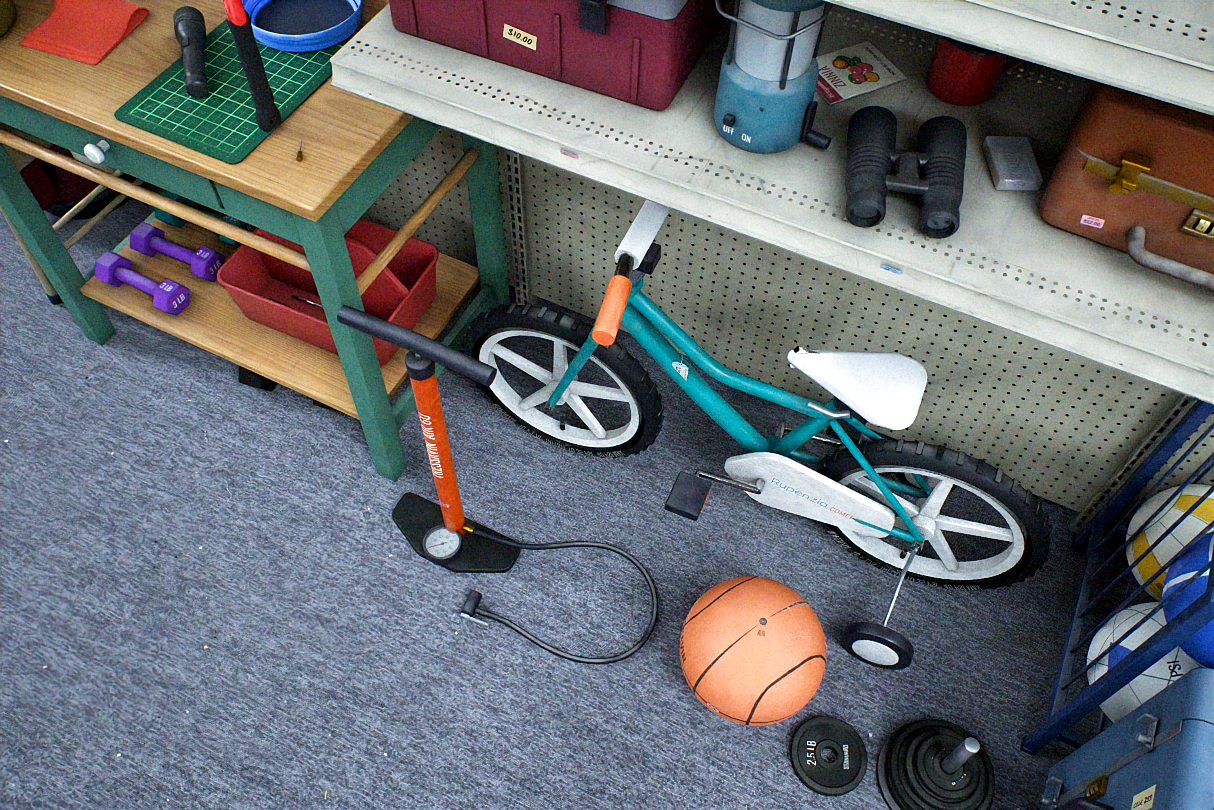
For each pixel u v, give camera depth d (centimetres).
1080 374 164.0
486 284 206.2
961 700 173.5
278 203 134.8
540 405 207.1
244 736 167.5
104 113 142.2
